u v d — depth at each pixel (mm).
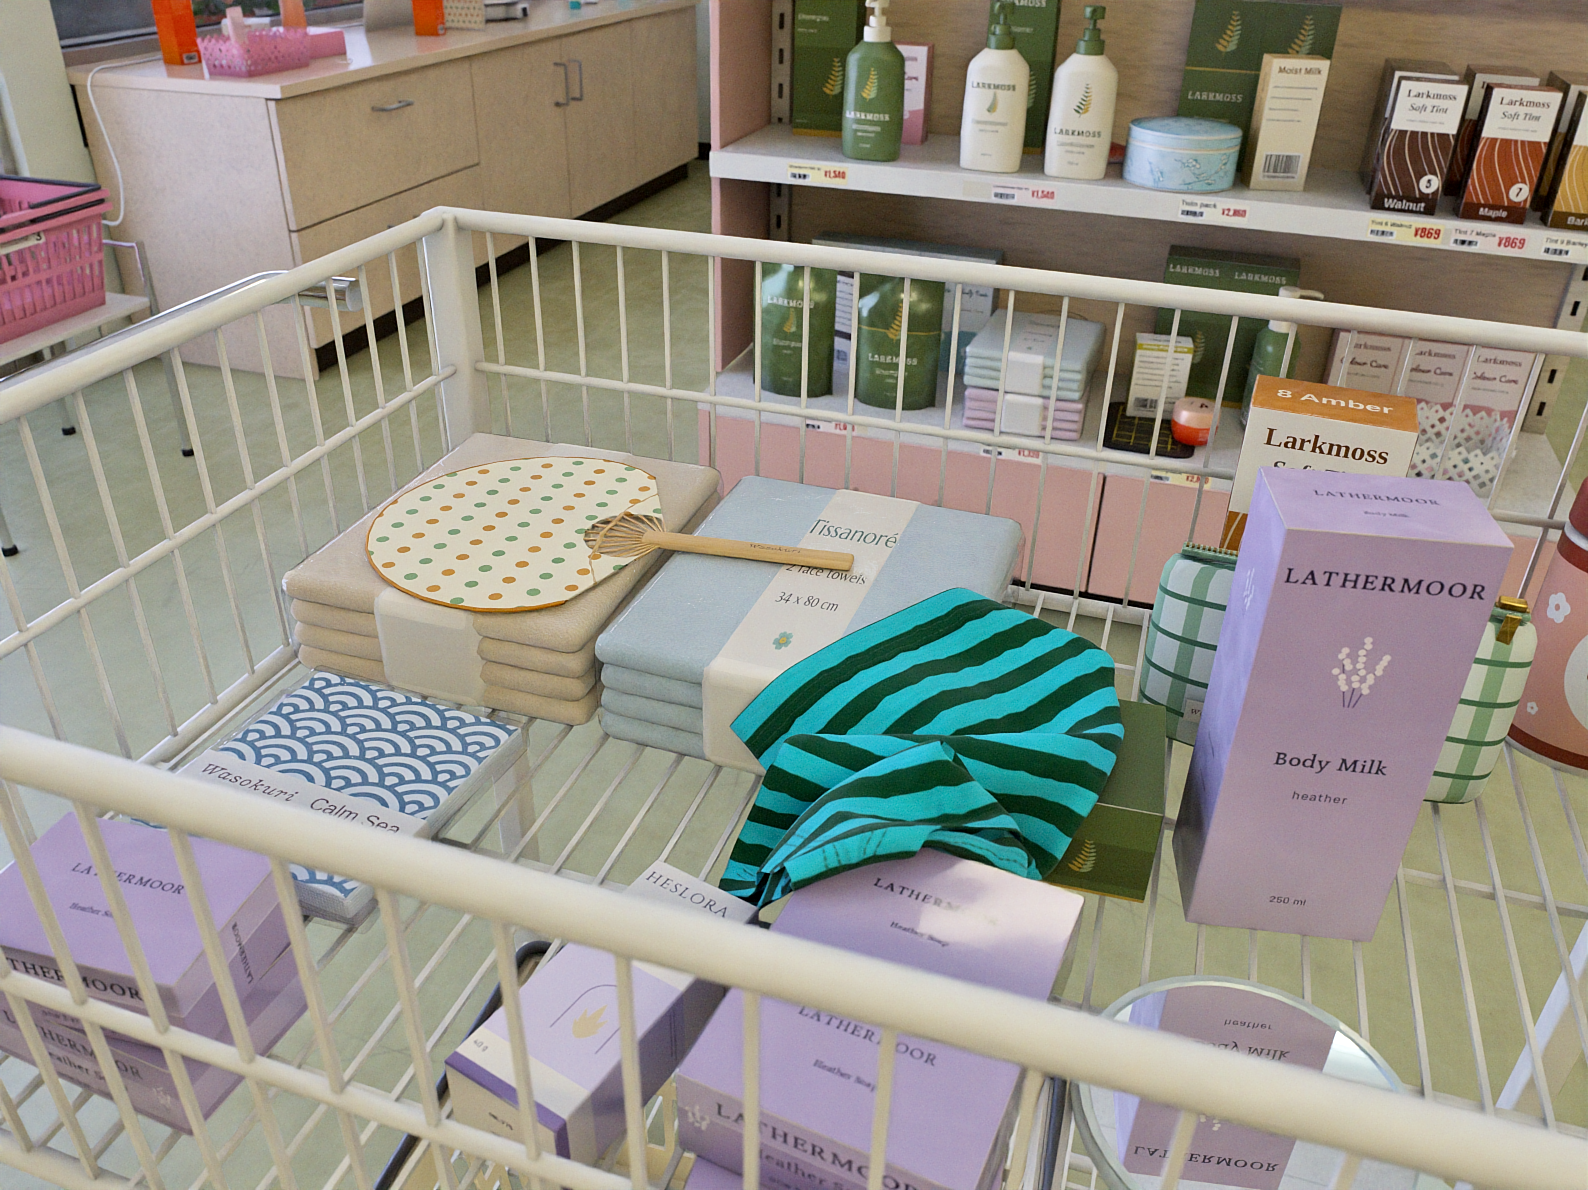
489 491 682
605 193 3716
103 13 7824
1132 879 499
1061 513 1737
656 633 567
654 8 3759
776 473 1852
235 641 1753
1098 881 504
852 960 231
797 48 1779
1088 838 495
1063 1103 725
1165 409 1782
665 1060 420
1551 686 571
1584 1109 1119
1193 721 572
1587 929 716
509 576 601
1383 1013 1215
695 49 4154
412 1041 288
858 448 1789
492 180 3110
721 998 445
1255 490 447
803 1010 368
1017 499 1748
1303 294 1666
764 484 705
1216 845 473
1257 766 452
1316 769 449
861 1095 342
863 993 227
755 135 1834
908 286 656
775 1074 348
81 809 286
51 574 1906
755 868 509
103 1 7807
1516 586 1582
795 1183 347
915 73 1743
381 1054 1152
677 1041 424
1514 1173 198
